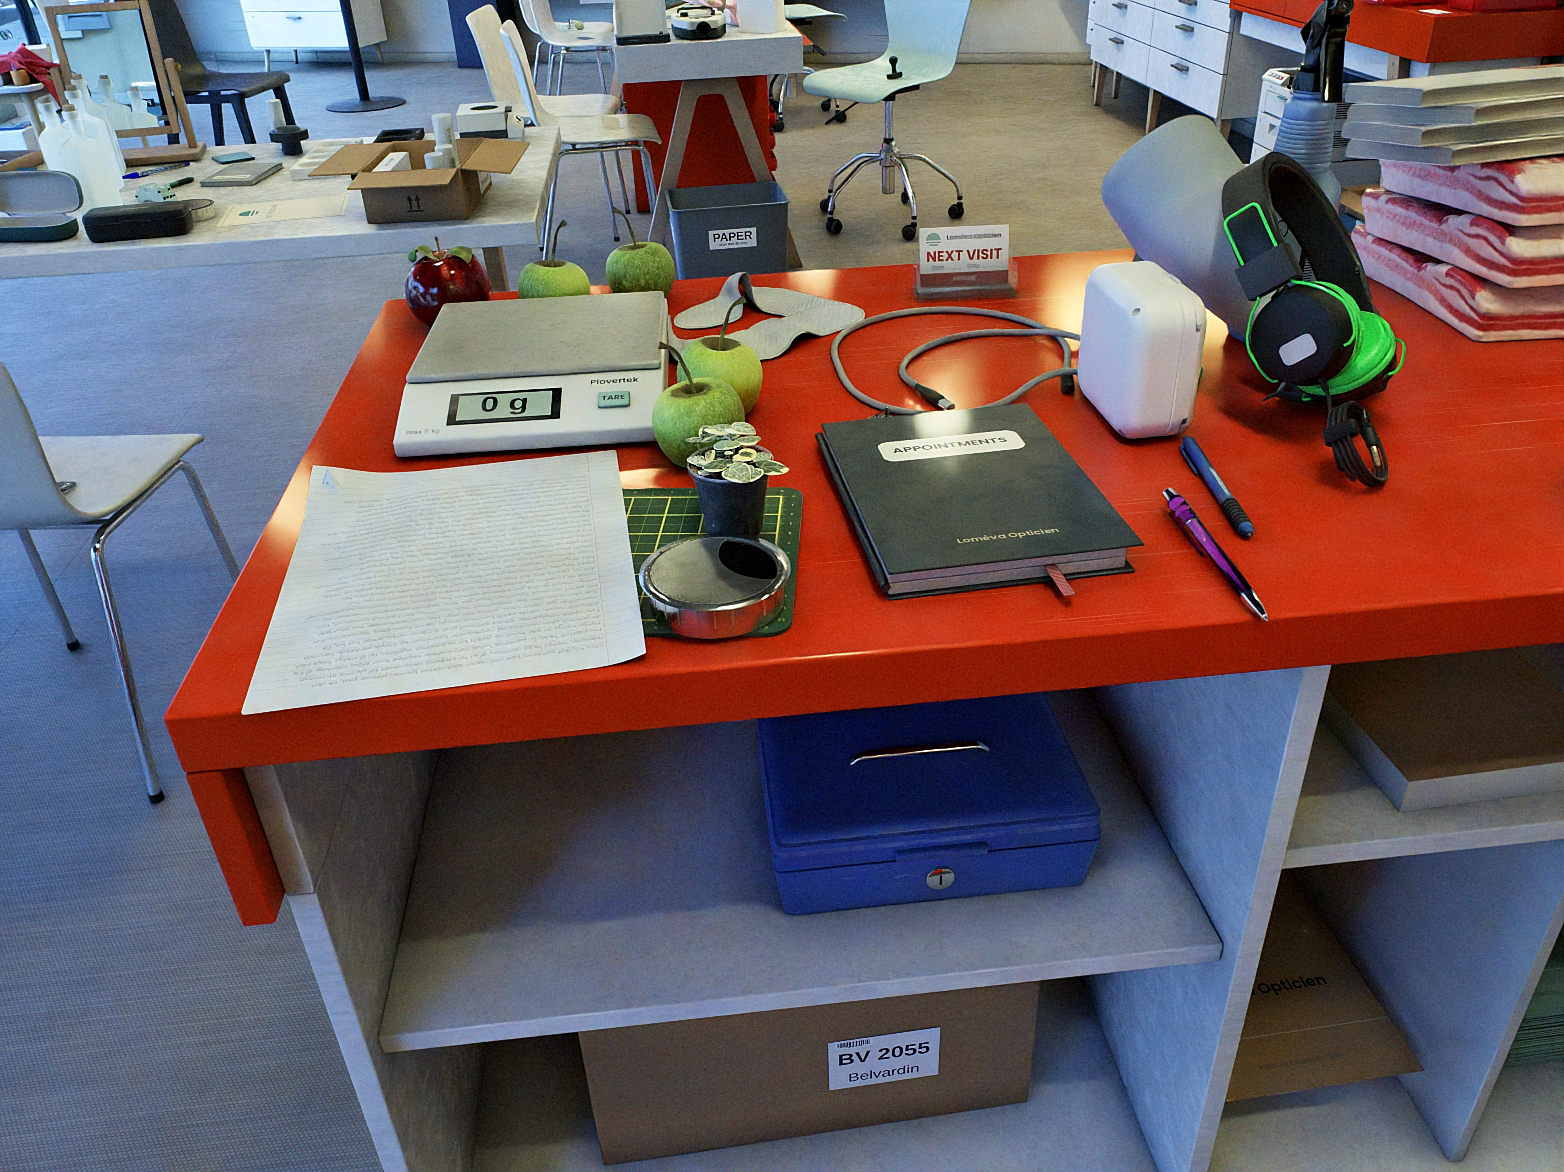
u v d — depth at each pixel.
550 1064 1.207
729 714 0.684
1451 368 0.980
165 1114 1.470
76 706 2.188
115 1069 1.527
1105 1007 1.200
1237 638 0.694
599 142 3.985
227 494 2.891
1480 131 0.989
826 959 0.900
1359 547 0.748
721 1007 0.877
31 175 2.072
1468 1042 1.041
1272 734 0.792
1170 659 0.697
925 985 0.887
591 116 4.351
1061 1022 1.227
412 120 6.776
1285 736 0.774
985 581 0.725
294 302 4.108
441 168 2.014
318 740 0.664
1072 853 0.924
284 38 8.267
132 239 2.026
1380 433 0.883
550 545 0.781
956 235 1.164
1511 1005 0.979
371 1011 0.847
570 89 7.433
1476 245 1.023
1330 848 0.842
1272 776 0.797
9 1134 1.455
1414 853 0.854
